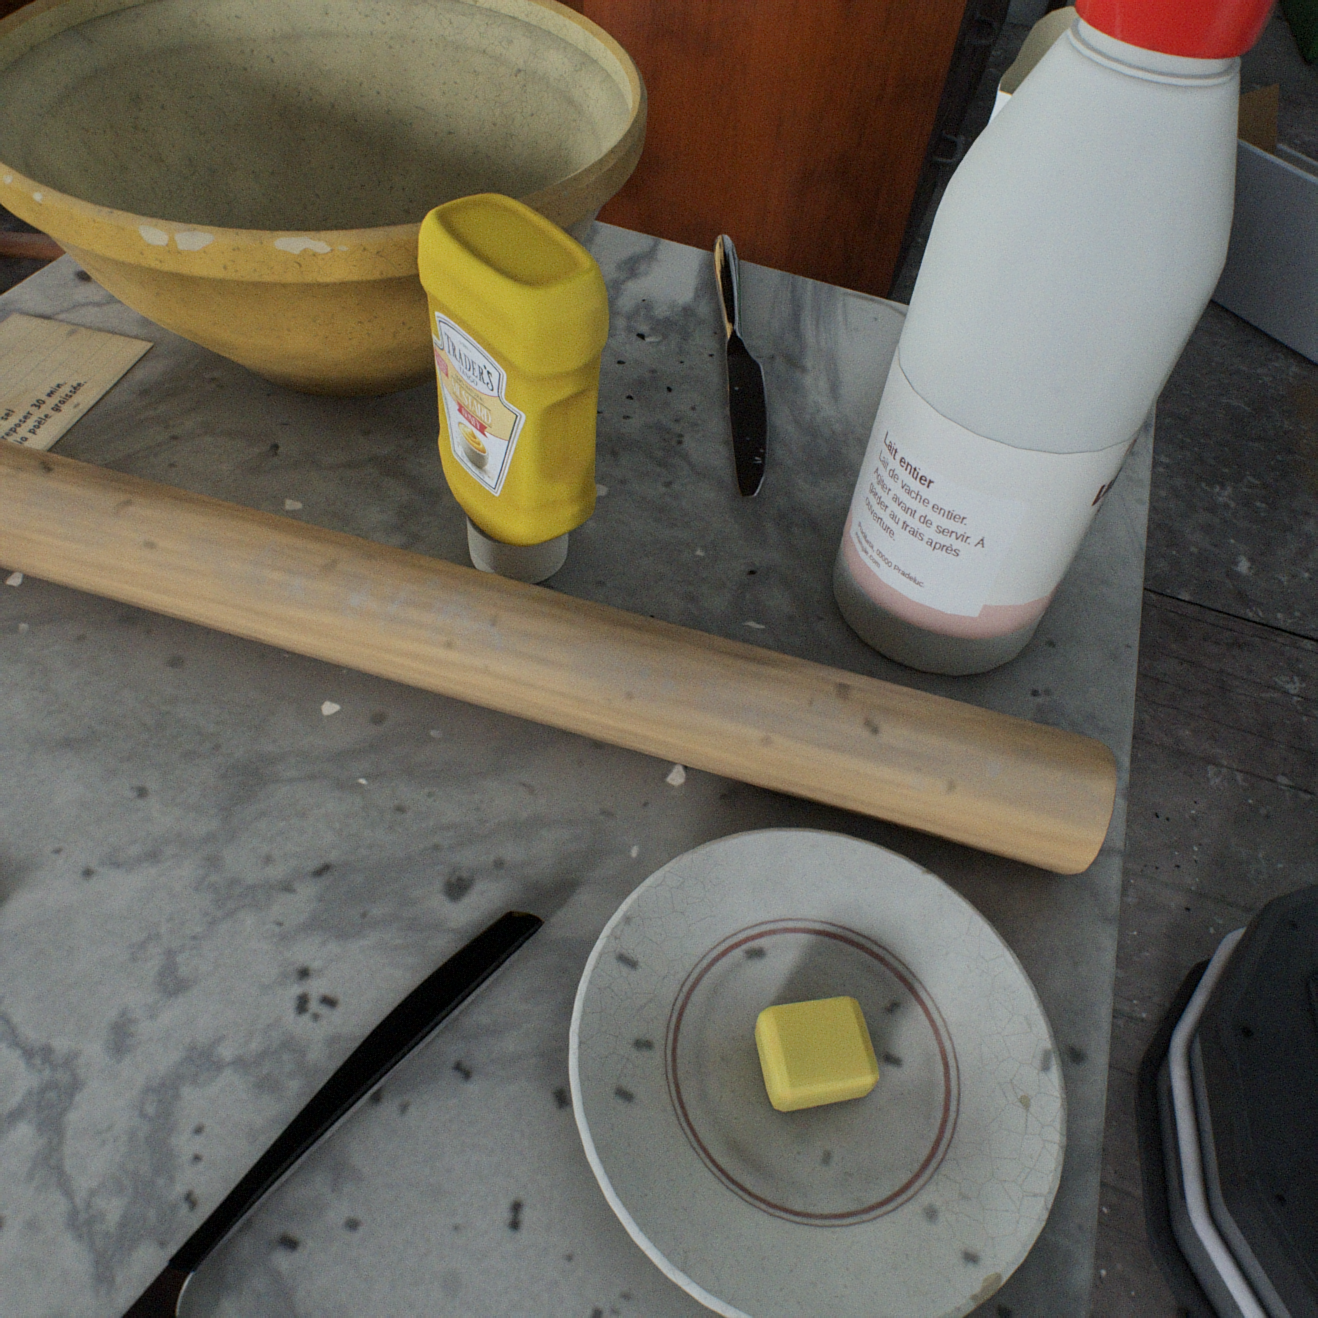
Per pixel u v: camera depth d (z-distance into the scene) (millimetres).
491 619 368
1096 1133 317
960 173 324
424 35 566
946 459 357
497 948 329
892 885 347
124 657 399
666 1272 266
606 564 455
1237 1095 892
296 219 576
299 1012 319
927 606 402
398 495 471
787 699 356
